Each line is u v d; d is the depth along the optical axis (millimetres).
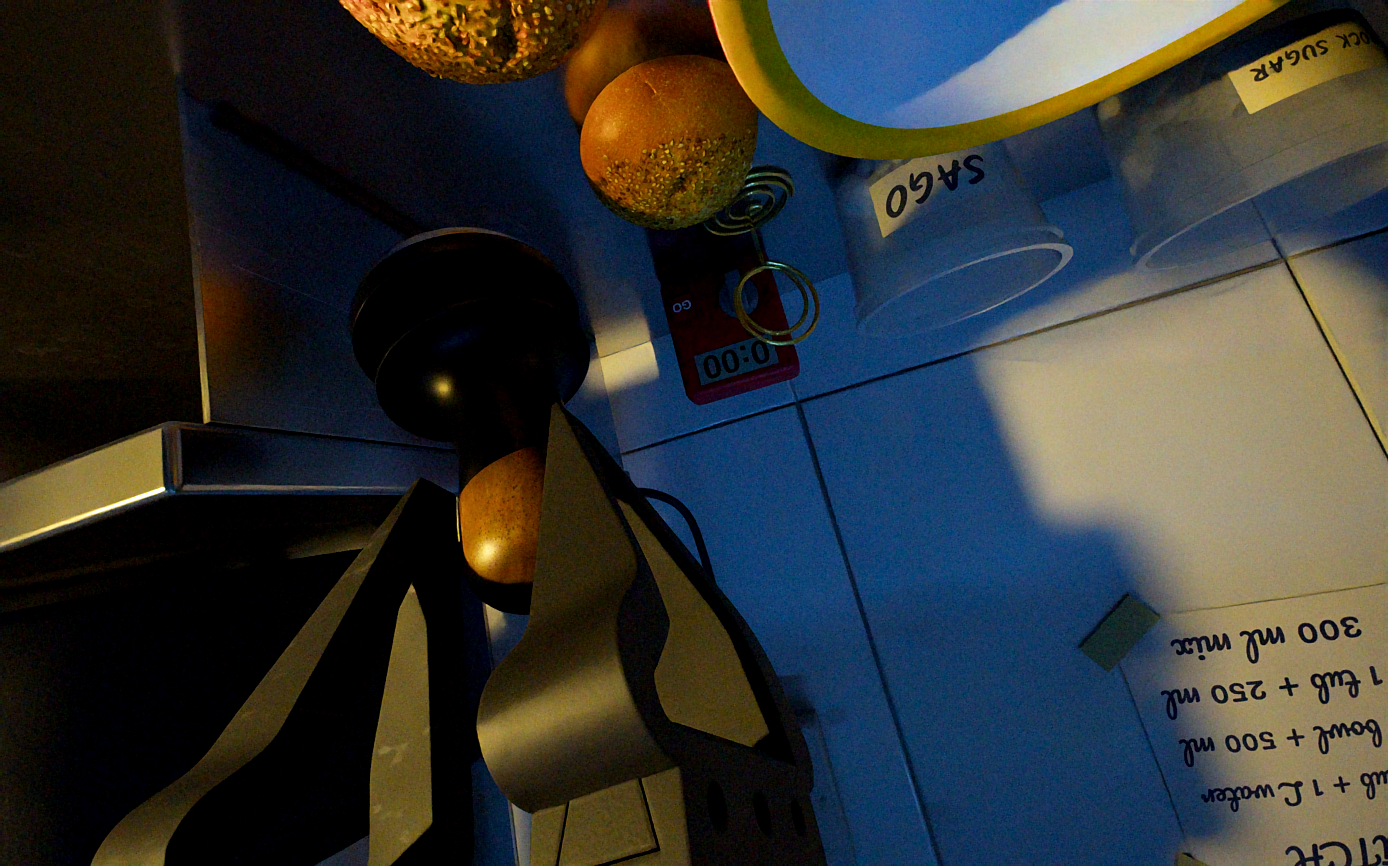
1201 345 368
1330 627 331
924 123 205
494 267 152
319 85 186
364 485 195
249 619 196
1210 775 336
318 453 182
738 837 63
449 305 136
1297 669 332
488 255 149
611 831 59
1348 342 349
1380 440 340
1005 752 366
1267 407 355
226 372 164
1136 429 371
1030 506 381
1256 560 345
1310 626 333
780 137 262
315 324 197
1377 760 317
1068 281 395
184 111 178
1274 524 346
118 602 181
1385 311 346
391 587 118
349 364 205
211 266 170
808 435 432
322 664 103
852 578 408
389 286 144
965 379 403
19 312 261
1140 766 347
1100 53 201
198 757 180
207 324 163
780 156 275
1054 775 357
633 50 199
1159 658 350
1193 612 349
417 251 143
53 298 257
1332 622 331
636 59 203
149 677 179
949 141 214
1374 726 320
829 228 357
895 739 384
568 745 59
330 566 218
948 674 380
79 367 315
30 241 223
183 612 187
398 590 120
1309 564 339
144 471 146
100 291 259
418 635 123
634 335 450
